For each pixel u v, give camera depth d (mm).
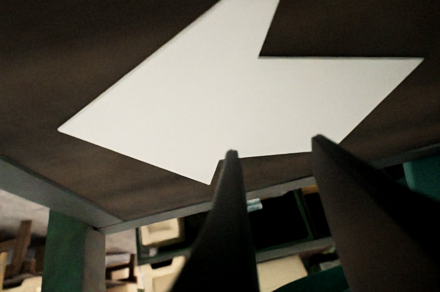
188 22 76
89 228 204
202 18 75
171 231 1874
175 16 74
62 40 73
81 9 67
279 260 1163
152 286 1763
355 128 150
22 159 115
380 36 94
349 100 123
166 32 77
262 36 83
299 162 175
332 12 82
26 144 107
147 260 1820
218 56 87
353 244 61
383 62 105
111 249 3019
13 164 116
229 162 69
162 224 1923
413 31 95
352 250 62
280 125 130
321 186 75
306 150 159
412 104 139
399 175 1850
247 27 79
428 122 161
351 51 98
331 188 67
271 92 107
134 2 68
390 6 84
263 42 87
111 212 187
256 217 1430
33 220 1921
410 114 148
